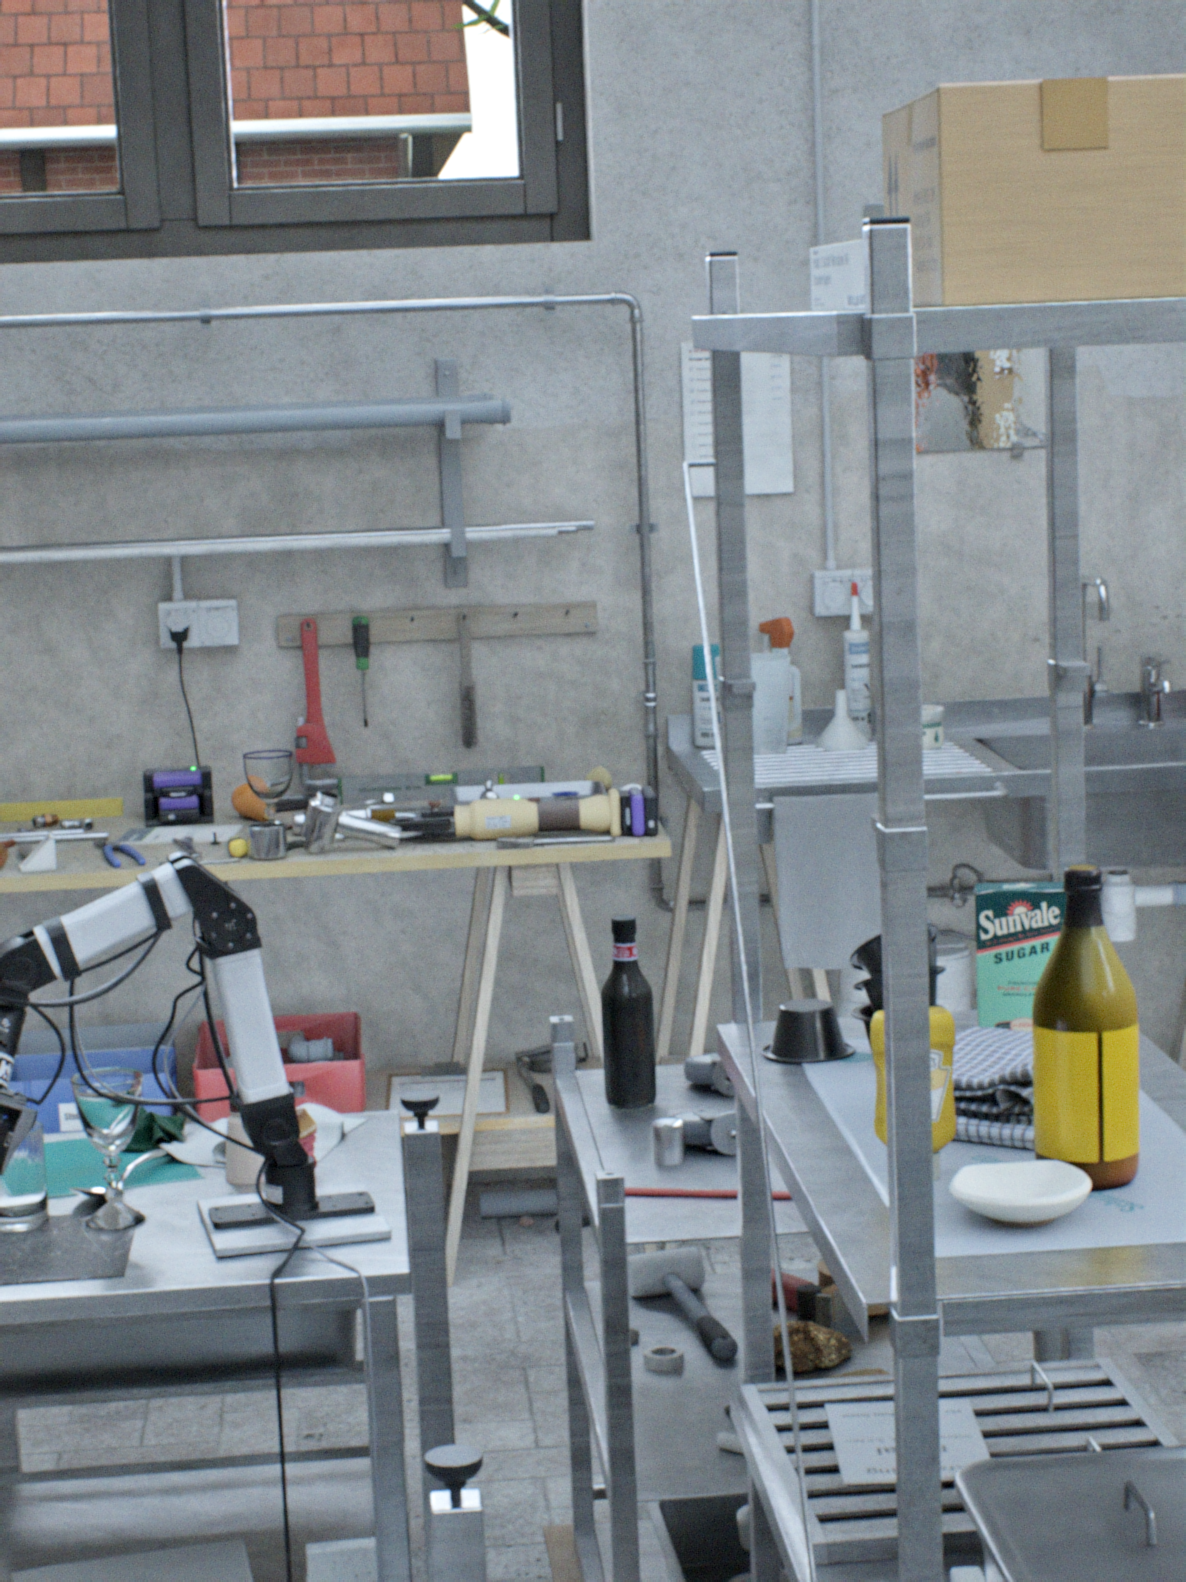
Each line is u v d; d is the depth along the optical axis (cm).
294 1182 369.8
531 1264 556.3
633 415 589.7
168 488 584.7
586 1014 588.7
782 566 596.3
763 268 587.4
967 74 584.8
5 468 581.7
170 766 592.9
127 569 586.4
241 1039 366.5
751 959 321.0
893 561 218.3
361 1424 478.7
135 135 587.2
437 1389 342.5
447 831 536.2
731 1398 326.5
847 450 593.8
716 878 545.3
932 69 584.1
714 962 607.3
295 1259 359.5
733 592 314.9
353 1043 583.5
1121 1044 253.6
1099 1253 239.4
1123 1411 310.0
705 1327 391.5
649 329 587.4
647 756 595.0
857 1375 376.9
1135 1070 255.4
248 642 590.4
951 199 221.9
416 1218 339.3
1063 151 221.5
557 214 597.5
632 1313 406.0
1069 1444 302.4
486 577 592.1
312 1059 570.1
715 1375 381.0
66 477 582.9
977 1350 386.1
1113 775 543.1
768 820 539.3
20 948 357.2
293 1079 543.3
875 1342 390.7
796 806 532.0
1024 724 601.8
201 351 581.4
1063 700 319.4
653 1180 361.0
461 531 566.2
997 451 596.2
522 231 597.5
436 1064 580.8
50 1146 414.4
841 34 581.8
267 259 579.8
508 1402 485.7
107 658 588.7
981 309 219.2
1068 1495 267.8
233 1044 366.7
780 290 588.3
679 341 588.2
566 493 590.8
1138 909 612.5
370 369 584.4
